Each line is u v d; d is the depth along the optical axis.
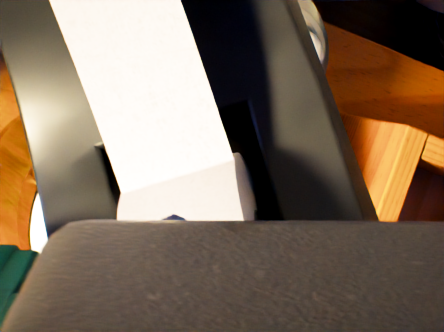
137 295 0.053
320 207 0.160
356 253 0.059
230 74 0.167
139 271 0.056
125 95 0.154
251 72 0.166
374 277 0.056
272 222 0.065
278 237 0.062
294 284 0.054
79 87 0.169
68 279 0.055
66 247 0.060
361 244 0.061
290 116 0.165
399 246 0.061
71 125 0.170
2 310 0.131
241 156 0.167
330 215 0.159
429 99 0.516
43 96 0.170
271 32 0.165
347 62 0.495
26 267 0.147
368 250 0.060
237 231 0.063
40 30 0.166
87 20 0.151
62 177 0.170
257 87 0.166
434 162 0.438
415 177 0.510
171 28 0.151
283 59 0.166
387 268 0.057
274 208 0.190
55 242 0.062
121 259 0.058
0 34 0.166
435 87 0.517
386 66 0.504
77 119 0.170
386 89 0.506
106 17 0.150
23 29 0.166
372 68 0.501
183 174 0.156
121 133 0.155
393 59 0.505
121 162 0.156
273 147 0.164
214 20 0.166
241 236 0.062
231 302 0.052
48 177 0.170
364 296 0.053
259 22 0.165
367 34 0.550
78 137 0.170
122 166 0.157
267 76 0.166
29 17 0.165
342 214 0.159
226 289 0.054
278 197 0.162
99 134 0.170
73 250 0.060
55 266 0.057
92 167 0.169
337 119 0.169
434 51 0.548
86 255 0.059
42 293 0.053
